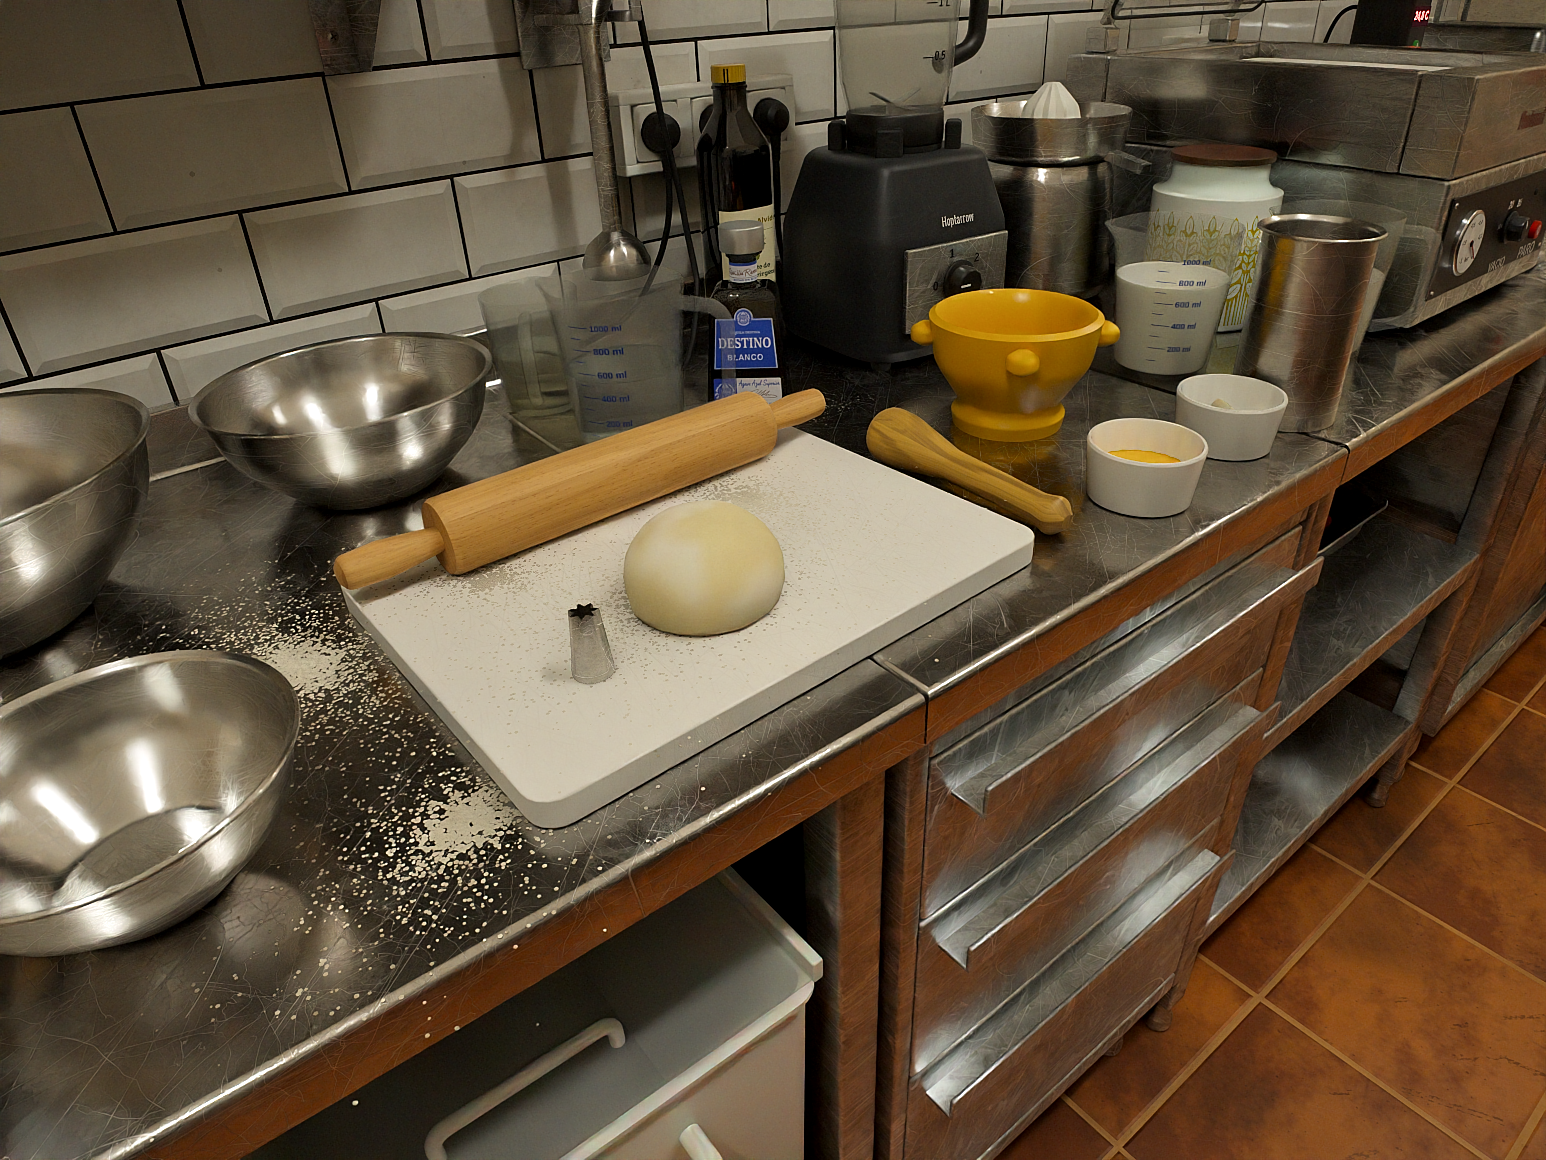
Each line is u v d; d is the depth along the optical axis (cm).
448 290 100.2
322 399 89.8
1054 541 71.3
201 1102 37.1
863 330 101.7
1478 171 101.4
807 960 64.7
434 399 90.9
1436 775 172.5
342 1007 40.6
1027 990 89.9
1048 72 140.9
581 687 55.6
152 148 79.6
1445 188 97.4
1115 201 127.9
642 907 48.4
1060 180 111.9
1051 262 116.2
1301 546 88.2
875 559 66.3
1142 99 119.8
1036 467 81.9
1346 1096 123.8
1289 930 146.3
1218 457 81.6
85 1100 37.2
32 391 74.7
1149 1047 131.4
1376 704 165.2
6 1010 40.8
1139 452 79.0
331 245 91.4
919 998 75.9
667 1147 62.3
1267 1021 133.7
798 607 61.7
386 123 90.0
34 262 77.7
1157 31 151.8
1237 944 144.7
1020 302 91.0
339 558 61.9
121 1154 35.5
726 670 56.4
